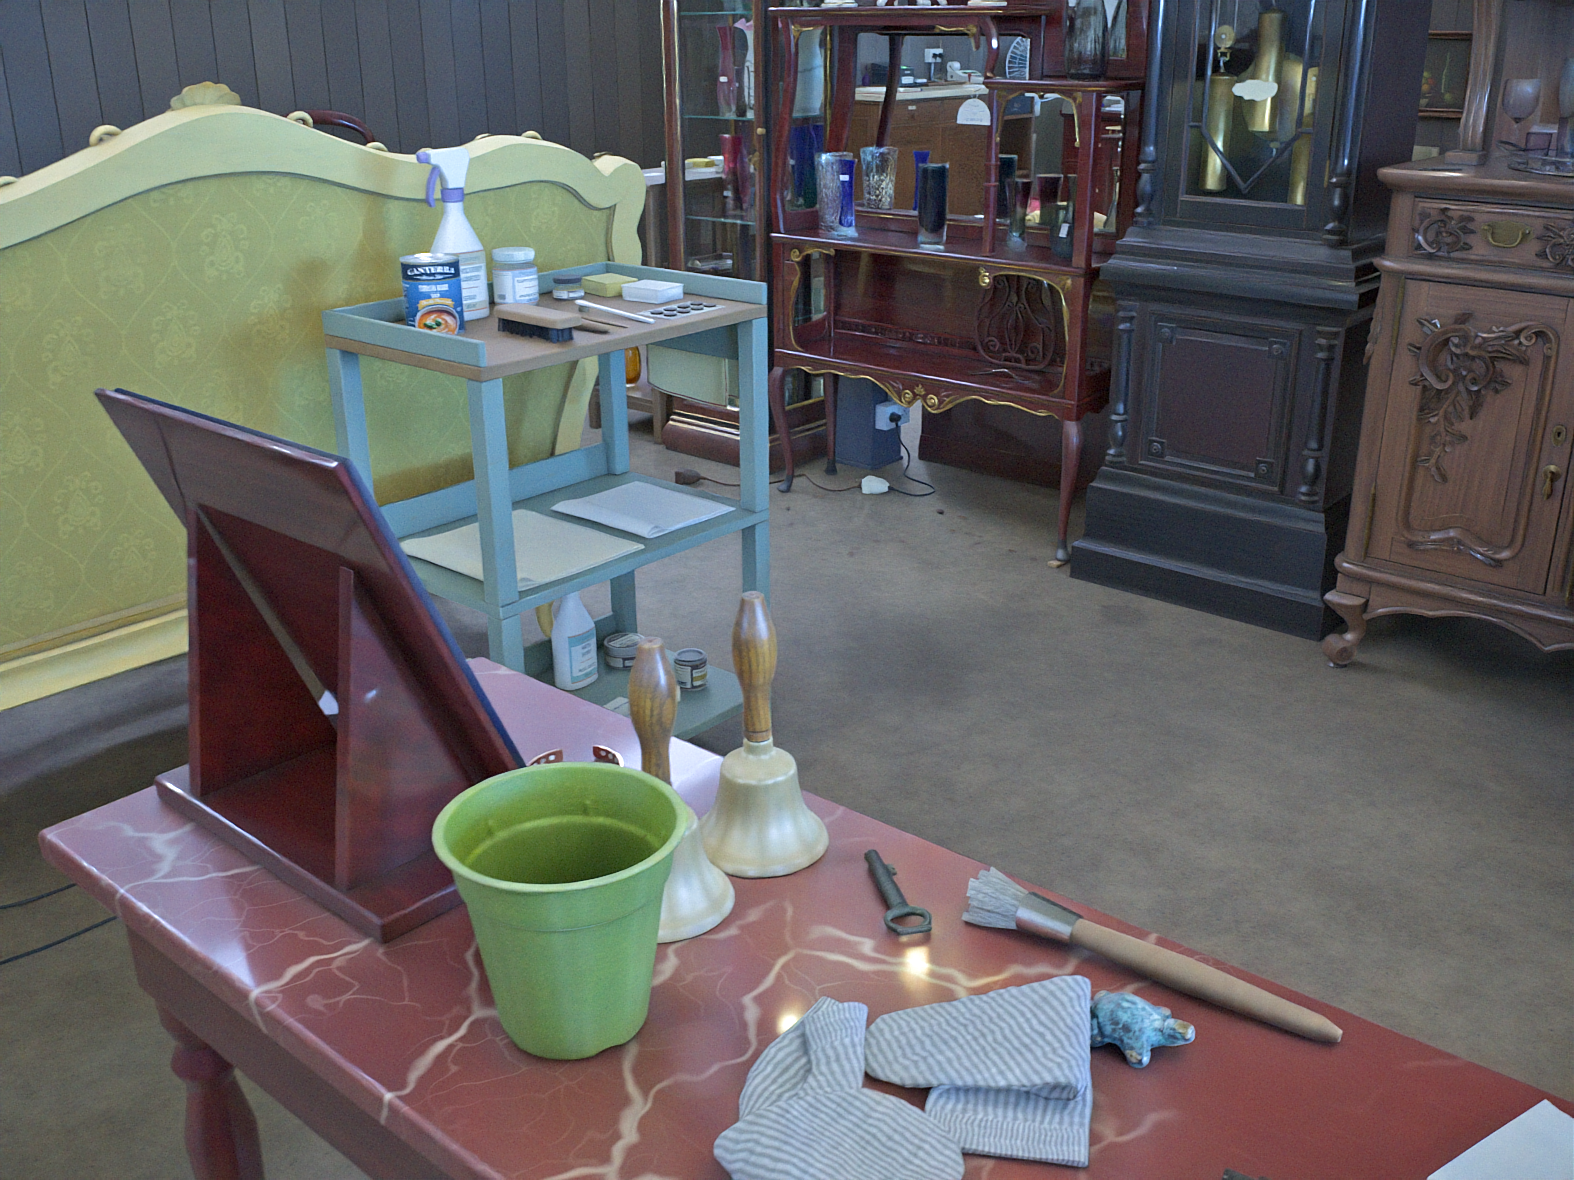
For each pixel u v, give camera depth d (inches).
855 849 34.13
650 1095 26.35
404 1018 28.43
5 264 75.74
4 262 75.66
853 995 29.03
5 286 76.14
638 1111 25.96
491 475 80.00
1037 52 137.09
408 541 91.58
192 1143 37.95
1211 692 114.28
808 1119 24.46
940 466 171.81
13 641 87.00
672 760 38.28
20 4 182.07
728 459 172.54
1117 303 127.49
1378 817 96.22
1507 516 105.96
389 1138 29.46
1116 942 29.52
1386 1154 24.71
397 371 99.41
